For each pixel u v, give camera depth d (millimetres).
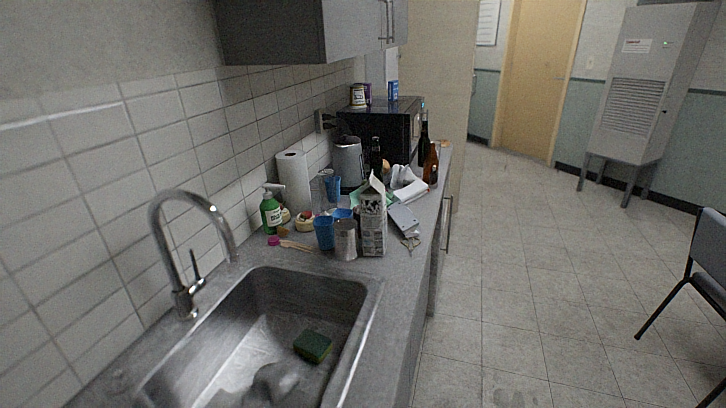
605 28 3174
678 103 2765
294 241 1141
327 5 853
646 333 1845
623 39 2763
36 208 581
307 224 1178
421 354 1784
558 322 1937
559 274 2306
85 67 639
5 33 527
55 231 612
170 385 755
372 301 870
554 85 3864
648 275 2261
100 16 655
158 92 783
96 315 698
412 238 1120
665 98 2639
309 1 829
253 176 1168
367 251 1040
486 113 4696
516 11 3995
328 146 1770
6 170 538
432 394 1587
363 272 980
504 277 2301
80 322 669
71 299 649
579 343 1805
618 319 1939
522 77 4202
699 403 1385
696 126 2767
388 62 2224
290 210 1294
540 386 1600
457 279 2302
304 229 1182
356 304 978
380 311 841
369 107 1701
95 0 644
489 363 1720
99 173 675
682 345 1769
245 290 994
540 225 2874
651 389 1566
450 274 2352
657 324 1897
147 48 755
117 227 722
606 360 1709
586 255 2481
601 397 1542
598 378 1625
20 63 548
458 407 1528
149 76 767
